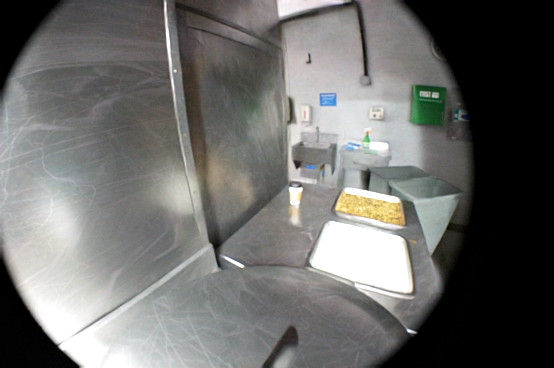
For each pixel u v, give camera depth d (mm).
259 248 601
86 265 277
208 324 166
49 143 214
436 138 1233
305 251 555
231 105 625
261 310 178
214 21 488
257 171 832
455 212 1214
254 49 678
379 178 1023
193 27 437
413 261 392
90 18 210
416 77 1192
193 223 498
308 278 221
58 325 217
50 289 216
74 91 230
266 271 247
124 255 344
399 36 1144
